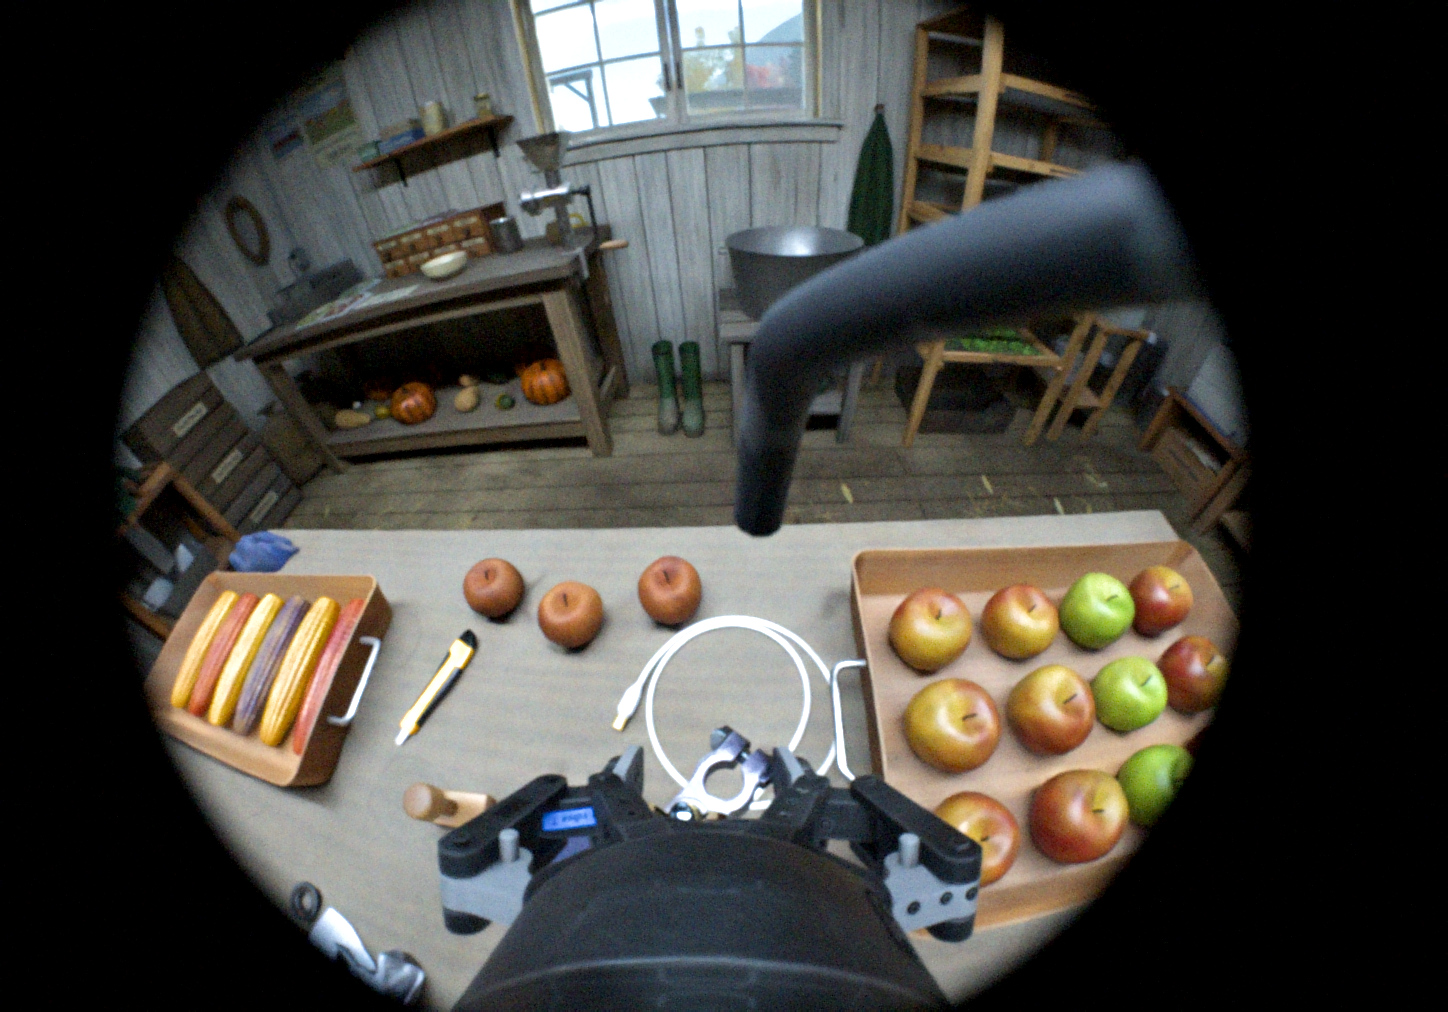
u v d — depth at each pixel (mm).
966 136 1255
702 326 2045
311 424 1829
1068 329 1660
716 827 99
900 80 1151
